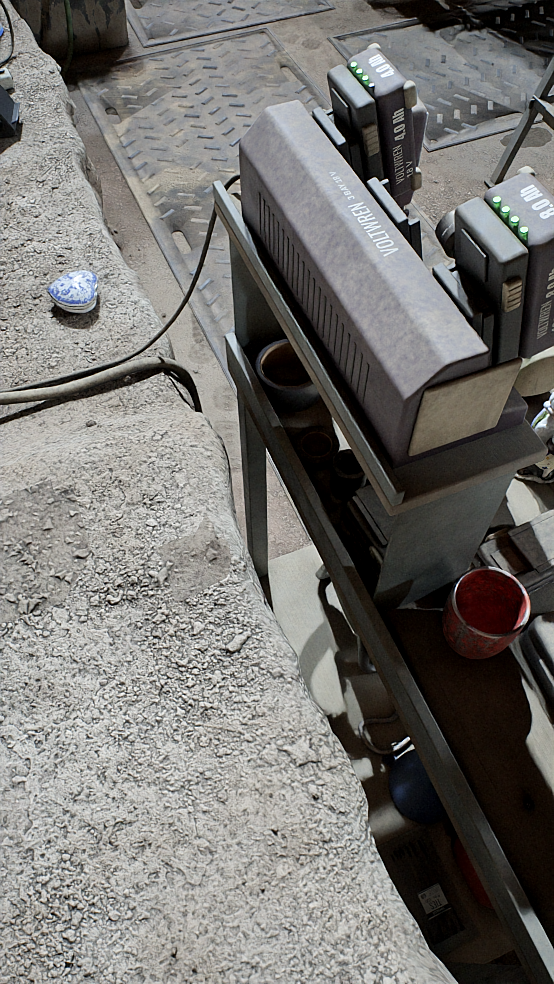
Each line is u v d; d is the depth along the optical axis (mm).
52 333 1098
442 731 780
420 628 842
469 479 631
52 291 1102
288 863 602
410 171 714
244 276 942
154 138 2815
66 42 3087
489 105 2914
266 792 624
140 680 669
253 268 777
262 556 1526
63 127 1380
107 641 686
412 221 615
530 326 579
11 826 608
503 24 3257
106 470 783
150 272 2424
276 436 929
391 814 1346
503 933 1244
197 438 848
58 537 739
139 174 2699
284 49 3155
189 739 644
